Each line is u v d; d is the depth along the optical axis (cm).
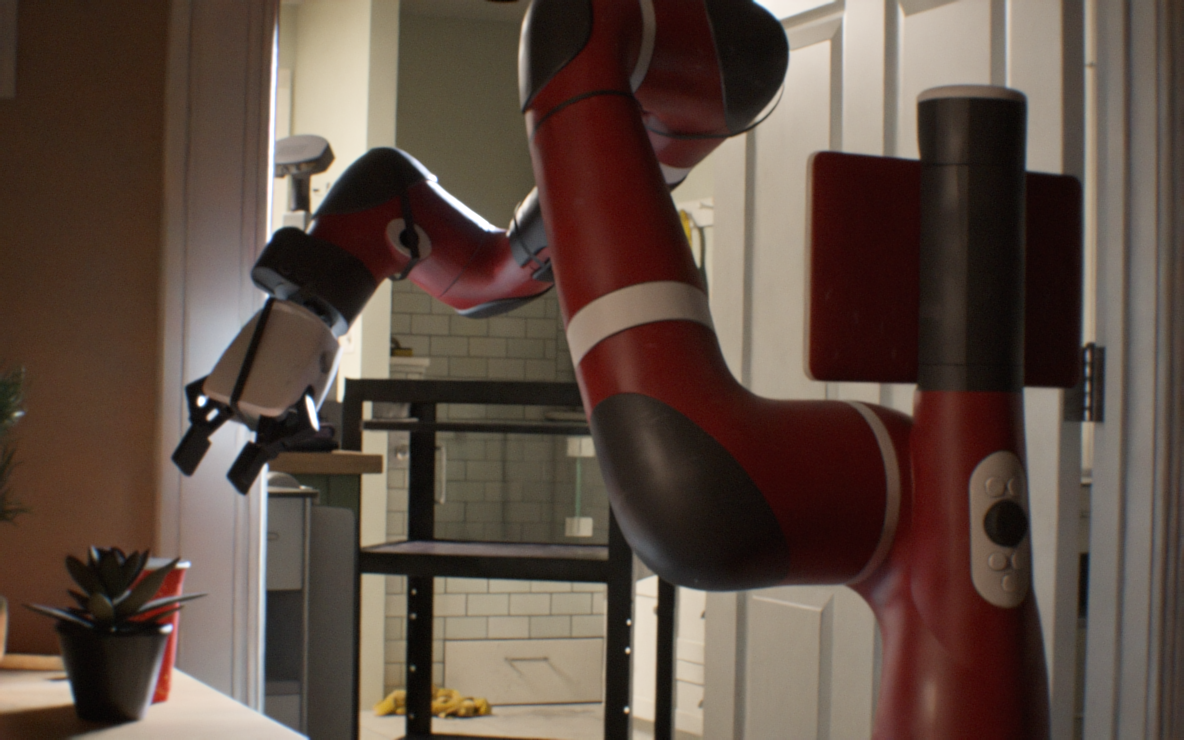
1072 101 273.1
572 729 725.9
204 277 217.0
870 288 164.5
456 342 862.9
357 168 214.4
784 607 340.5
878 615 169.5
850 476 163.6
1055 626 271.2
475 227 216.8
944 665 162.0
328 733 342.7
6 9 210.9
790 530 161.2
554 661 786.0
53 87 213.1
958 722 160.5
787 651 339.1
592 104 173.0
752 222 356.3
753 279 355.6
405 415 545.8
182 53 215.9
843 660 321.7
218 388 207.8
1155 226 261.9
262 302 219.7
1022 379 165.5
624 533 163.7
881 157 165.7
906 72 309.8
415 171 215.0
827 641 328.0
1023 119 165.4
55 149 213.2
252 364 207.5
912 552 165.8
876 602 169.5
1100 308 271.7
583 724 738.3
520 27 876.0
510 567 507.6
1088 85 574.6
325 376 208.2
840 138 329.0
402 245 212.5
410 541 563.3
